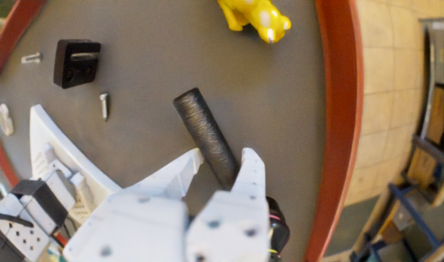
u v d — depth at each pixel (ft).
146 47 0.324
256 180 0.245
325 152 0.406
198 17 0.292
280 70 0.325
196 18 0.293
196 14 0.289
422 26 1.607
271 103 0.357
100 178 0.471
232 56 0.322
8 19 0.175
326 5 0.237
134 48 0.326
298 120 0.367
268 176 0.442
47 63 0.343
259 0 0.196
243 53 0.317
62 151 0.424
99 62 0.342
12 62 0.335
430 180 2.268
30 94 0.397
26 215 0.199
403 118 2.683
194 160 0.336
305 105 0.350
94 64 0.329
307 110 0.355
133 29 0.306
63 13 0.276
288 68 0.321
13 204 0.173
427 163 2.306
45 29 0.292
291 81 0.332
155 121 0.400
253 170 0.272
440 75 1.539
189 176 0.321
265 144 0.401
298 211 0.498
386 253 3.425
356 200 3.857
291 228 0.542
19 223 0.165
